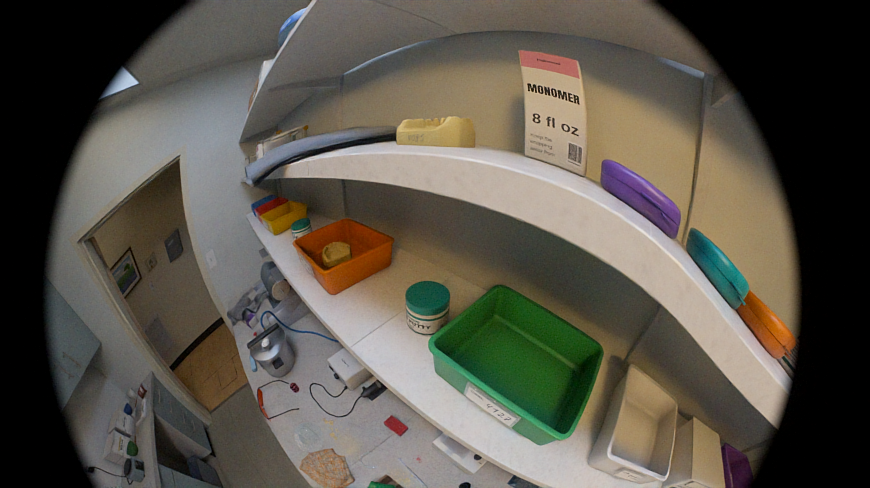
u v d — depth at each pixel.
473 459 0.501
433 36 0.134
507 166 0.066
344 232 0.549
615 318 0.253
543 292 0.343
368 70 0.277
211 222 0.778
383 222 0.540
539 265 0.327
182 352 1.427
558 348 0.290
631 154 0.114
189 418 0.696
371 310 0.375
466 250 0.417
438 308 0.301
